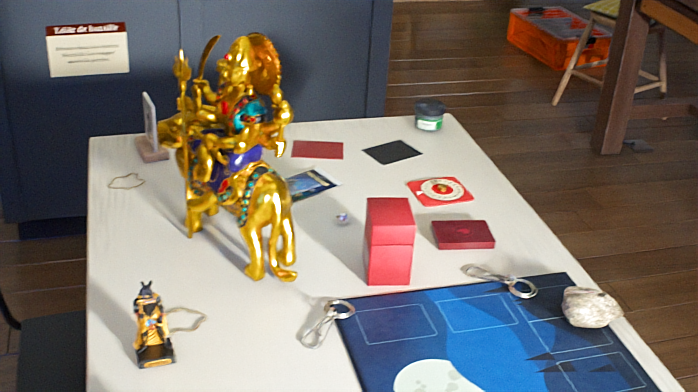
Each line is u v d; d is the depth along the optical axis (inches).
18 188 91.68
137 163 55.04
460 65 154.92
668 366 83.47
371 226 43.01
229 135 43.01
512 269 46.60
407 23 174.92
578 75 135.62
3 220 100.57
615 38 118.07
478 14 183.66
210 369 38.19
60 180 92.91
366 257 45.01
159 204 50.64
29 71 85.49
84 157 92.25
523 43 164.37
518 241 49.17
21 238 97.02
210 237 47.79
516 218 51.47
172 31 87.43
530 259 47.57
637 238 104.88
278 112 39.31
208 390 36.99
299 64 93.27
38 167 91.37
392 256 43.64
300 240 48.03
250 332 40.67
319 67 94.10
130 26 85.93
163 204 50.67
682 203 113.55
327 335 40.80
